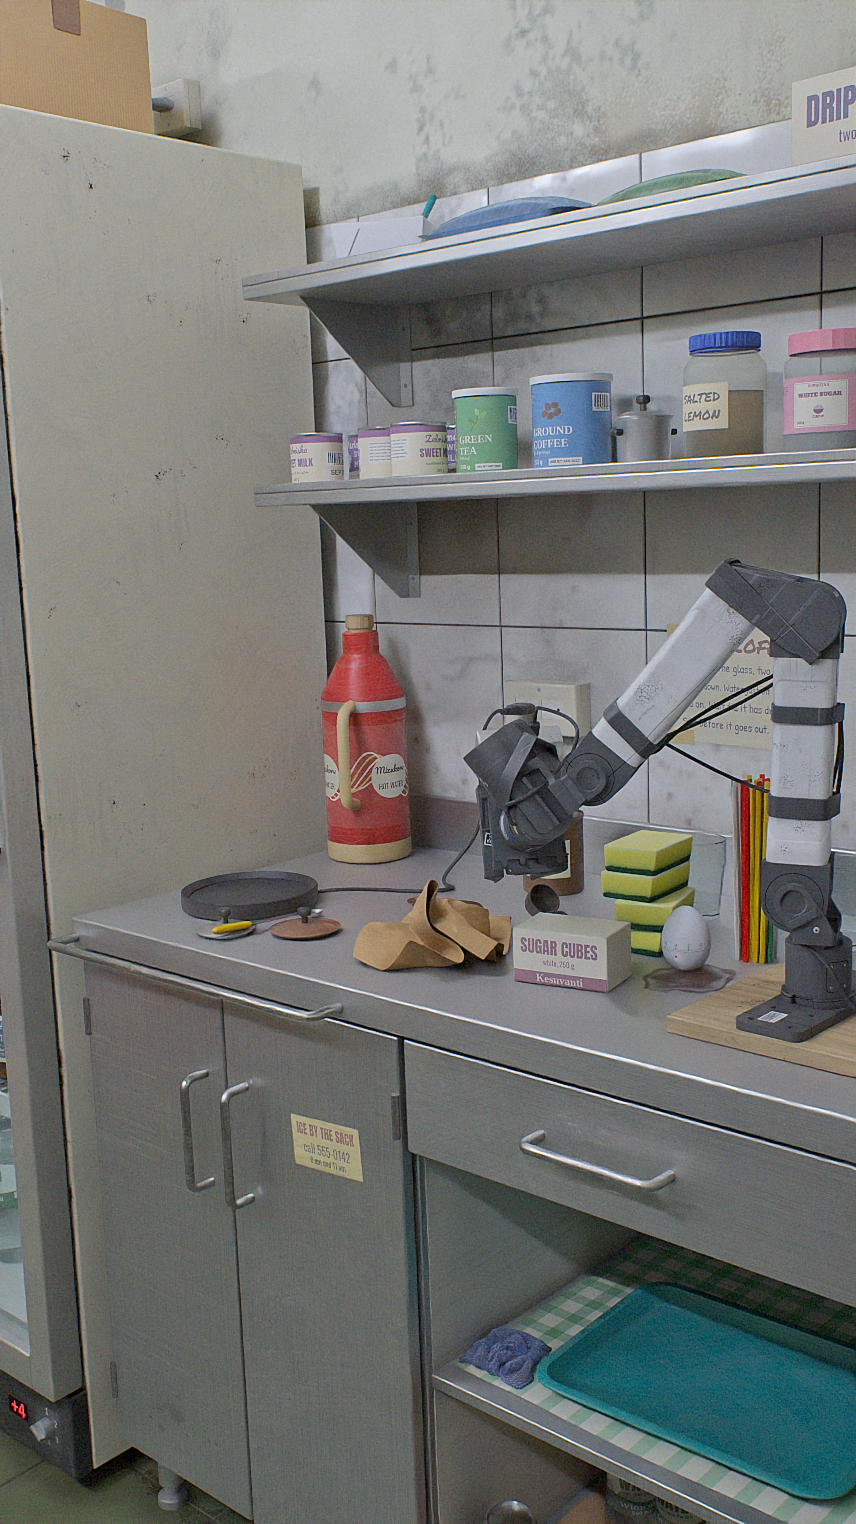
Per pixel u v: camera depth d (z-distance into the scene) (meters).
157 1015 1.888
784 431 1.656
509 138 2.029
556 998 1.567
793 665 1.377
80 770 2.028
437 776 2.289
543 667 2.122
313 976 1.674
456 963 1.642
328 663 2.413
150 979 1.887
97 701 2.039
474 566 2.179
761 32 1.768
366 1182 1.668
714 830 1.971
